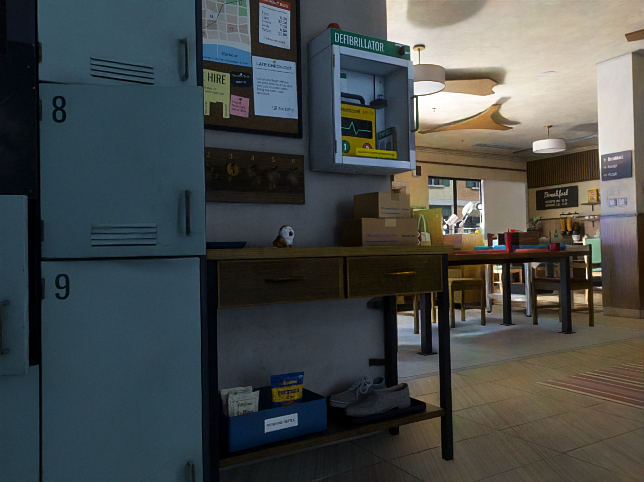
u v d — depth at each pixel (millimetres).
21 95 1232
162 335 1375
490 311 6590
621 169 5916
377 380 2193
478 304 7082
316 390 2174
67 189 1253
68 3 1287
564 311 4901
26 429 1215
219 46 1991
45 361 1240
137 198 1270
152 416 1357
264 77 2082
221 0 2001
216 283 1580
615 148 5987
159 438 1364
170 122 1283
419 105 7768
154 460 1356
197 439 1413
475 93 6910
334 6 2273
